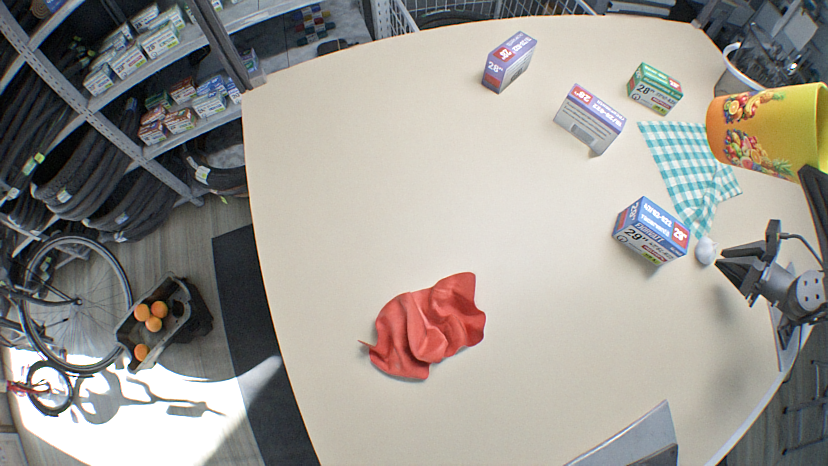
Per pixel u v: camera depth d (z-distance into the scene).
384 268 0.454
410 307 0.376
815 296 0.181
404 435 0.380
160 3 0.800
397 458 0.369
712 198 0.475
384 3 0.844
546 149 0.516
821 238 0.077
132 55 0.611
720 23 1.056
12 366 0.994
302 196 0.491
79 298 0.931
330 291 0.444
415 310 0.379
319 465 1.057
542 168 0.504
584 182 0.496
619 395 0.386
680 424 0.357
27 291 0.650
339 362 0.413
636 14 1.050
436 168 0.504
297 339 0.422
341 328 0.428
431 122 0.532
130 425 1.043
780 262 0.437
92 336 1.185
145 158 0.977
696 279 0.438
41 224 0.843
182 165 1.273
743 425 0.332
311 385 0.402
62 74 0.526
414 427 0.384
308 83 0.568
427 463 0.366
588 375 0.399
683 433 0.350
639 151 0.519
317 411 0.390
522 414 0.386
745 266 0.341
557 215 0.478
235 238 1.368
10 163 0.423
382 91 0.556
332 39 1.107
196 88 0.956
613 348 0.410
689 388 0.376
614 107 0.553
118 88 0.655
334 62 0.585
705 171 0.508
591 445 0.363
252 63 0.978
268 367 1.188
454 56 0.587
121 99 0.847
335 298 0.441
